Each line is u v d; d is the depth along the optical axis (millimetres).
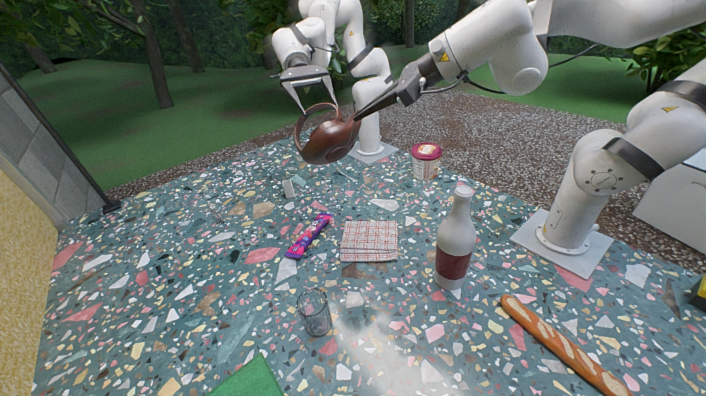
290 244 864
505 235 810
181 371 591
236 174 1251
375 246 802
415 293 686
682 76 487
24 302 698
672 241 1725
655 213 1793
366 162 1210
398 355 575
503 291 668
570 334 576
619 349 546
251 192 1121
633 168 501
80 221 1072
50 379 603
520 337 581
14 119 1292
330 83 672
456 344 582
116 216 1076
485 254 762
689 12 357
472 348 573
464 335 595
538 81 433
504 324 605
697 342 543
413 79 451
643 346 546
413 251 794
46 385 594
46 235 946
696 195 1587
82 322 710
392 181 1088
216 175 1261
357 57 1068
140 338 660
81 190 1623
